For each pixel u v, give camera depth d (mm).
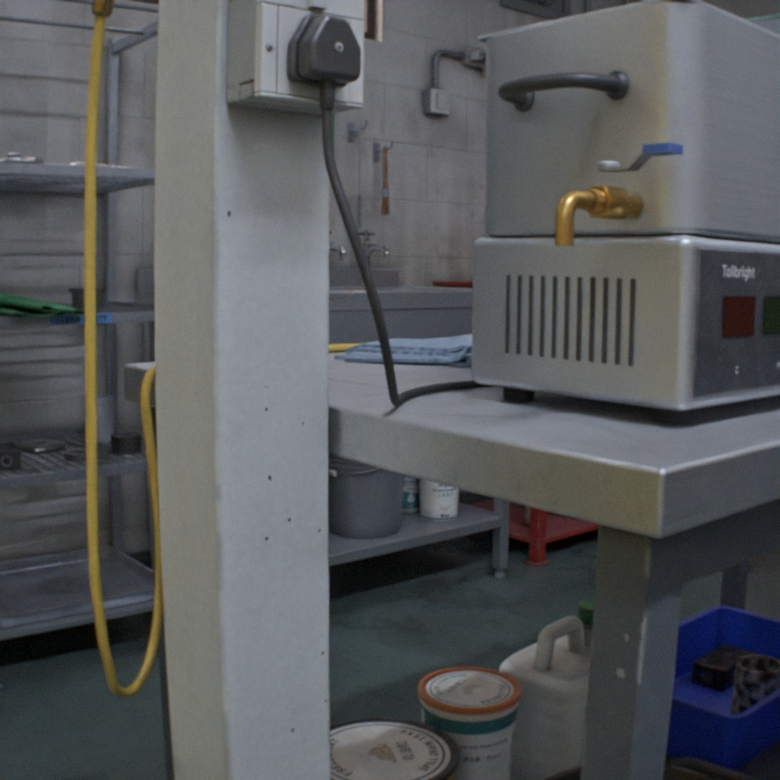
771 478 598
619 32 651
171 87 707
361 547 2698
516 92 676
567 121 695
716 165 639
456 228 3586
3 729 1921
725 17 637
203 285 682
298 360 720
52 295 2640
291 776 751
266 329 700
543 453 584
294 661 743
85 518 2763
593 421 680
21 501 2632
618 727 572
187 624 741
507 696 1242
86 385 830
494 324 769
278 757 741
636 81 644
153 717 2035
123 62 2697
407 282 3460
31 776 1736
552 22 702
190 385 707
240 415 693
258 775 730
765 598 2803
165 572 765
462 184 3585
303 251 714
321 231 722
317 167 714
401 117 3372
